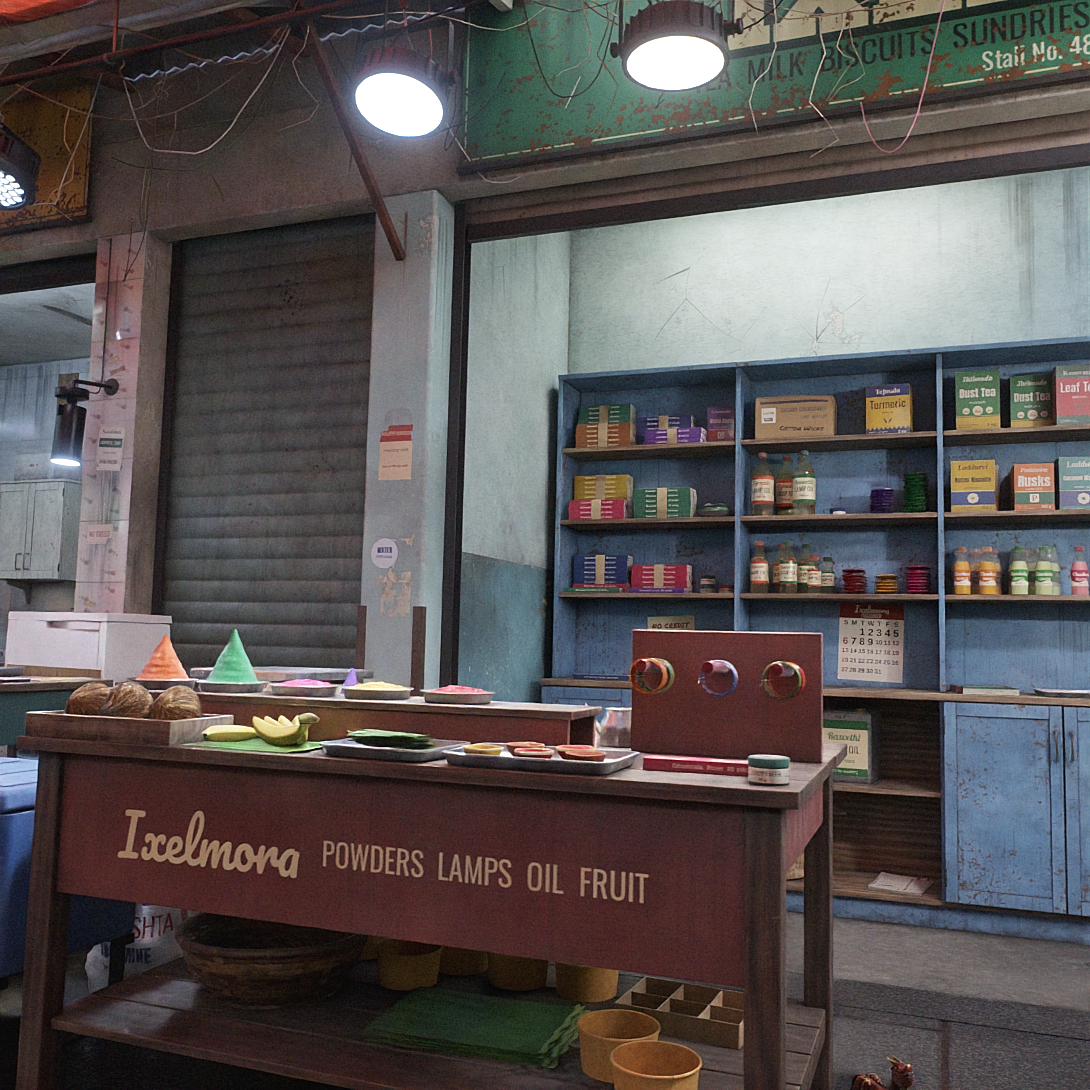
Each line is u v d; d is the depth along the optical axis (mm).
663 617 4331
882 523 4004
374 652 3334
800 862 3812
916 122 2921
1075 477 3751
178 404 3917
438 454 3411
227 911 1876
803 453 4013
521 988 2227
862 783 3767
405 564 3324
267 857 1856
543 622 4293
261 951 2035
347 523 3606
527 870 1681
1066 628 3793
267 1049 1882
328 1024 2010
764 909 1530
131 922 2437
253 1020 2022
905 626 3990
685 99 3099
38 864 2021
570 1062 1855
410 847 1759
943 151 3012
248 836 1875
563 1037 1929
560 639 4279
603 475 4379
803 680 1841
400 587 3323
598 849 1643
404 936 1747
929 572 3855
